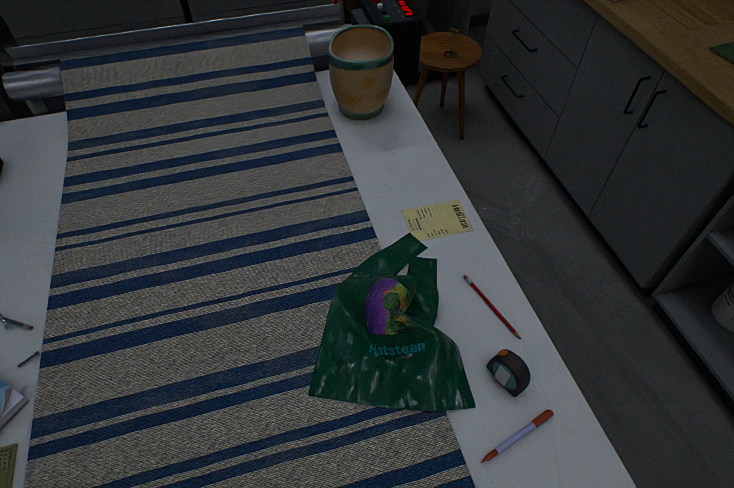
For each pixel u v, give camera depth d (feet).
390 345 3.040
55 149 4.364
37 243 3.699
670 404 5.807
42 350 3.135
